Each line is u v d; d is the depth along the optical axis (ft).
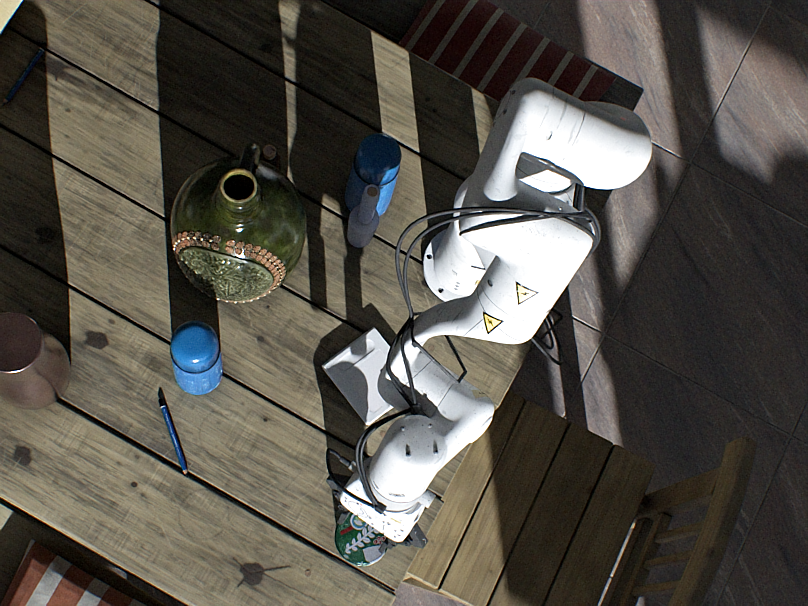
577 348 9.221
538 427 7.527
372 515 5.491
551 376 9.148
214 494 6.180
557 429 7.538
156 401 6.254
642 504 7.564
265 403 6.315
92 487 6.120
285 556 6.149
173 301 6.385
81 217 6.433
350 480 5.459
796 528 9.091
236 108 6.668
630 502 7.484
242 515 6.171
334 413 6.344
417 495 5.185
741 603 8.916
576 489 7.465
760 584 8.964
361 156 6.007
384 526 5.514
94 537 6.066
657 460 9.091
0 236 6.361
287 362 6.378
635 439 9.109
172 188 6.524
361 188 6.232
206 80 6.686
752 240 9.585
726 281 9.482
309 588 6.126
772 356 9.381
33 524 7.061
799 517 9.113
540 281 4.702
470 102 6.832
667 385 9.234
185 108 6.635
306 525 6.195
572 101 4.724
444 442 5.003
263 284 5.926
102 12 6.709
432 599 8.674
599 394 9.158
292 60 6.770
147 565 6.064
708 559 6.121
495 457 7.454
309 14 6.845
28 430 6.149
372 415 6.310
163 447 6.205
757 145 9.781
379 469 5.093
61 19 6.673
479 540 7.327
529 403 7.556
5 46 6.602
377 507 5.241
